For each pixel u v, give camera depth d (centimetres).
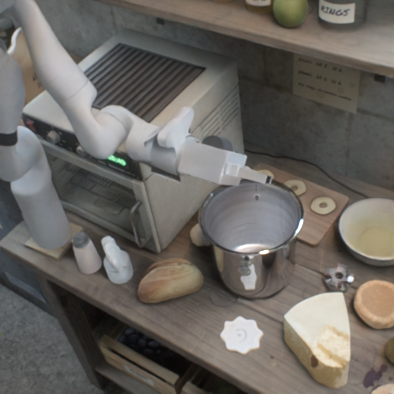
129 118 109.6
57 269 149.2
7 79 111.6
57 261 151.0
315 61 143.2
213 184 157.5
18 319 238.1
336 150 159.1
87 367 203.0
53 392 214.7
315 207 150.3
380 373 120.8
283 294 136.5
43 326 234.4
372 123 146.3
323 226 146.5
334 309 120.7
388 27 115.5
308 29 118.3
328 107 151.0
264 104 163.3
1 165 129.6
